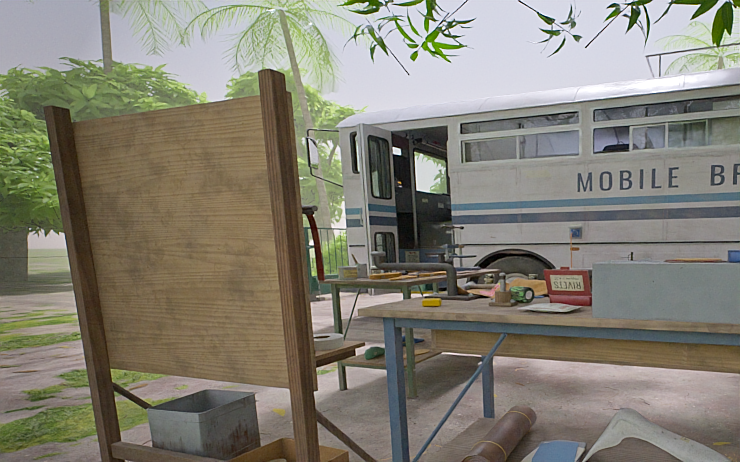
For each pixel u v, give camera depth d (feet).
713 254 13.177
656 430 4.260
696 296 2.928
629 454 4.593
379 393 8.647
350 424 7.162
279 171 3.974
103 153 4.854
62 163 4.878
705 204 13.123
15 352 12.420
